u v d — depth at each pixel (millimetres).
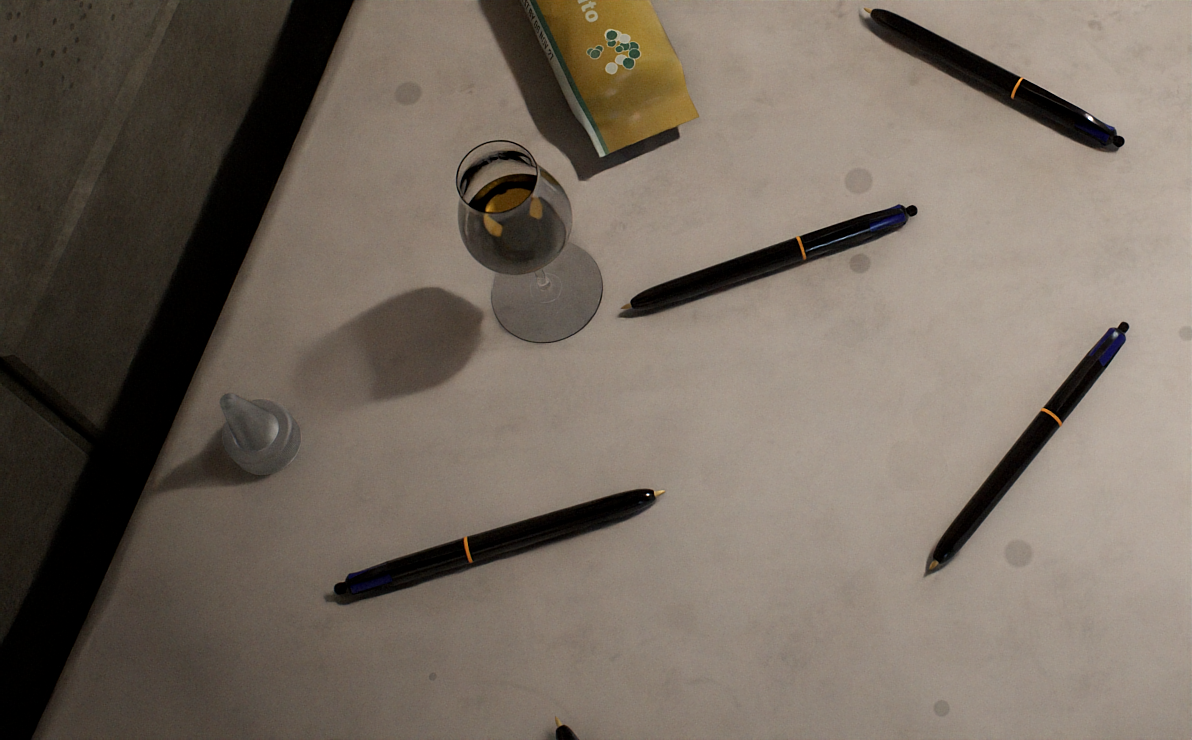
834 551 919
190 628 913
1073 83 1018
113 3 1014
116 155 1048
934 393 950
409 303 976
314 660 905
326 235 992
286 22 1209
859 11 1039
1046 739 883
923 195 994
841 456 938
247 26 1162
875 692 893
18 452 1023
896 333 963
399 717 894
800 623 906
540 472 939
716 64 1027
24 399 1031
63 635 1116
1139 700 889
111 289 1075
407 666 903
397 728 892
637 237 988
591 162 1006
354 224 994
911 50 1028
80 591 1122
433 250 987
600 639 905
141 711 899
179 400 1195
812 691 893
